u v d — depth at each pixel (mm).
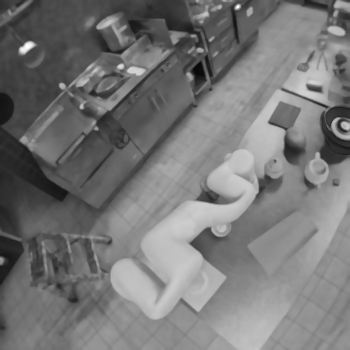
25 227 2718
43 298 2116
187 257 424
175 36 2106
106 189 2251
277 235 937
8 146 1883
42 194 2904
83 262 2202
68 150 1699
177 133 2648
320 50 1453
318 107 1224
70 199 2682
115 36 1877
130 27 1950
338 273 1452
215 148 2388
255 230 1020
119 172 2283
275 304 831
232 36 2546
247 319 837
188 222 492
